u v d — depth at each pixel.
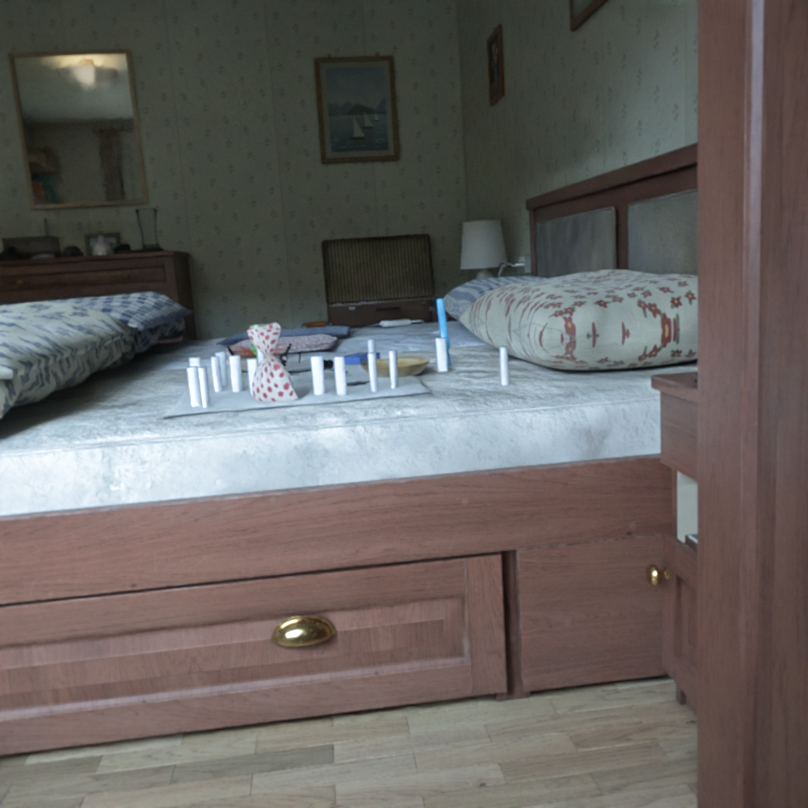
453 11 4.289
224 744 1.269
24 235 4.226
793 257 0.539
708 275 0.655
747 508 0.629
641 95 2.079
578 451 1.277
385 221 4.435
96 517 1.176
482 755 1.197
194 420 1.278
